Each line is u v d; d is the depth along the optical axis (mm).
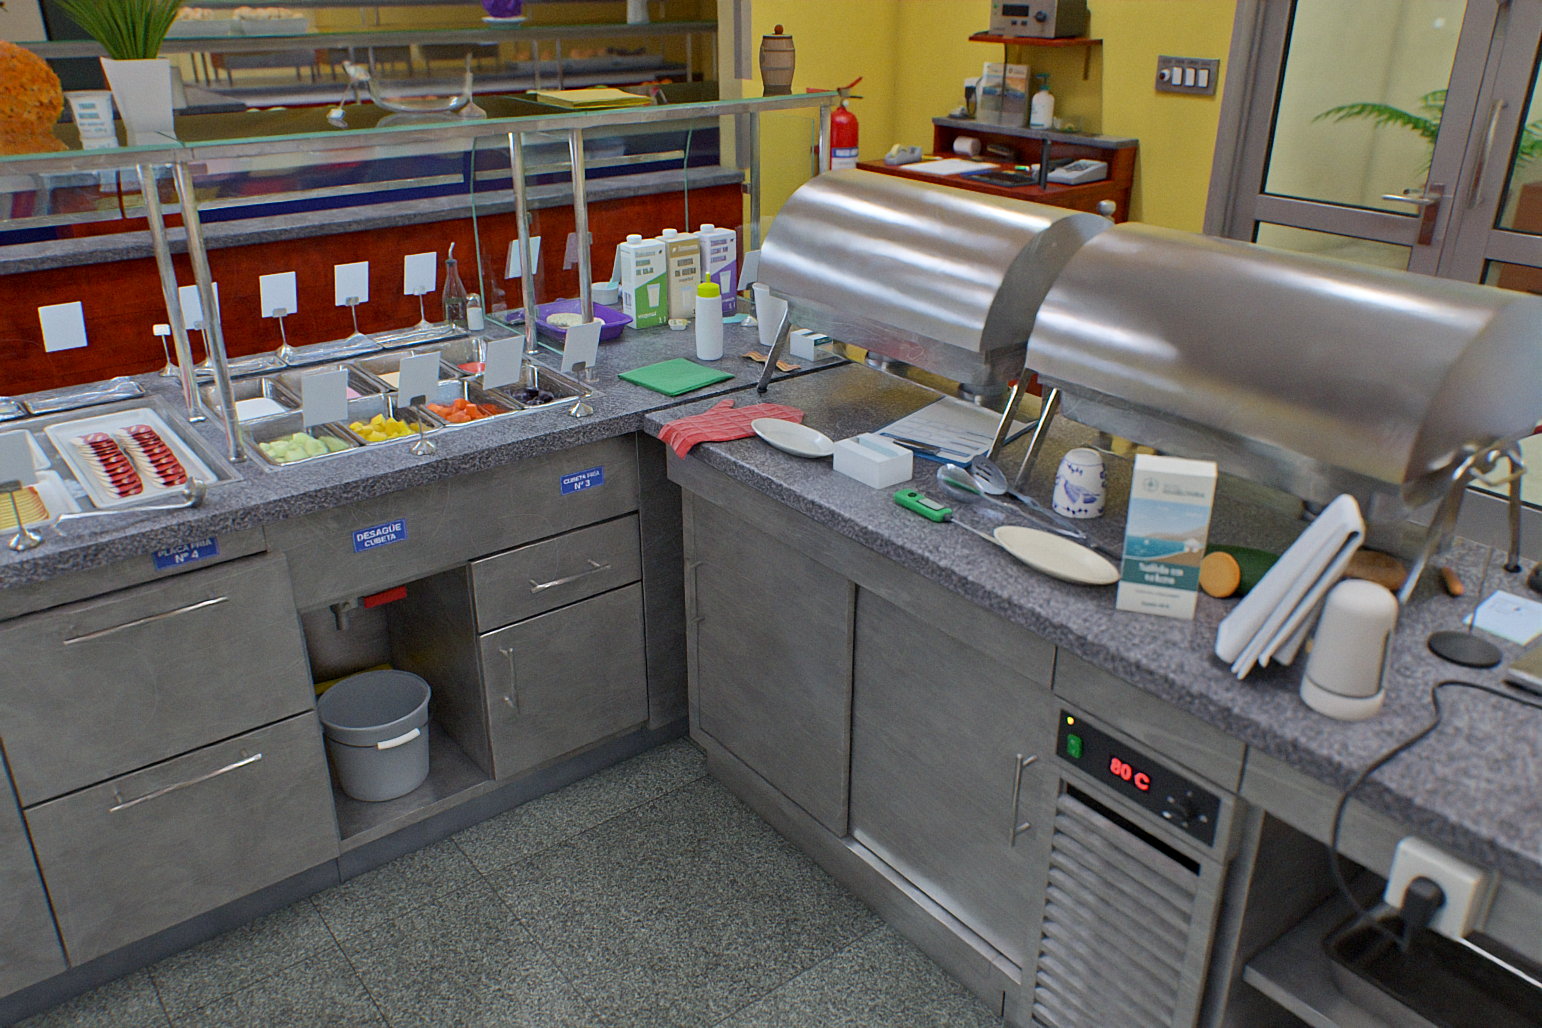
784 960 2309
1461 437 1557
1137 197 4358
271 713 2186
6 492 1839
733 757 2628
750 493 2249
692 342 2860
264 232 3778
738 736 2595
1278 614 1486
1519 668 1514
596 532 2531
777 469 2153
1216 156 4074
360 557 2224
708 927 2387
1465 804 1307
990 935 2119
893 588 1987
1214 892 1616
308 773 2272
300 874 2438
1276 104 3981
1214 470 1598
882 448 2113
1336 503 1510
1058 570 1787
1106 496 2046
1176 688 1532
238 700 2139
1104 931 1801
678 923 2397
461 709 2637
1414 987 1655
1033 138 4625
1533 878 1237
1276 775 1491
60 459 2268
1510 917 1304
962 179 4333
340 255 3963
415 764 2547
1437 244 3687
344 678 2850
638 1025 2170
